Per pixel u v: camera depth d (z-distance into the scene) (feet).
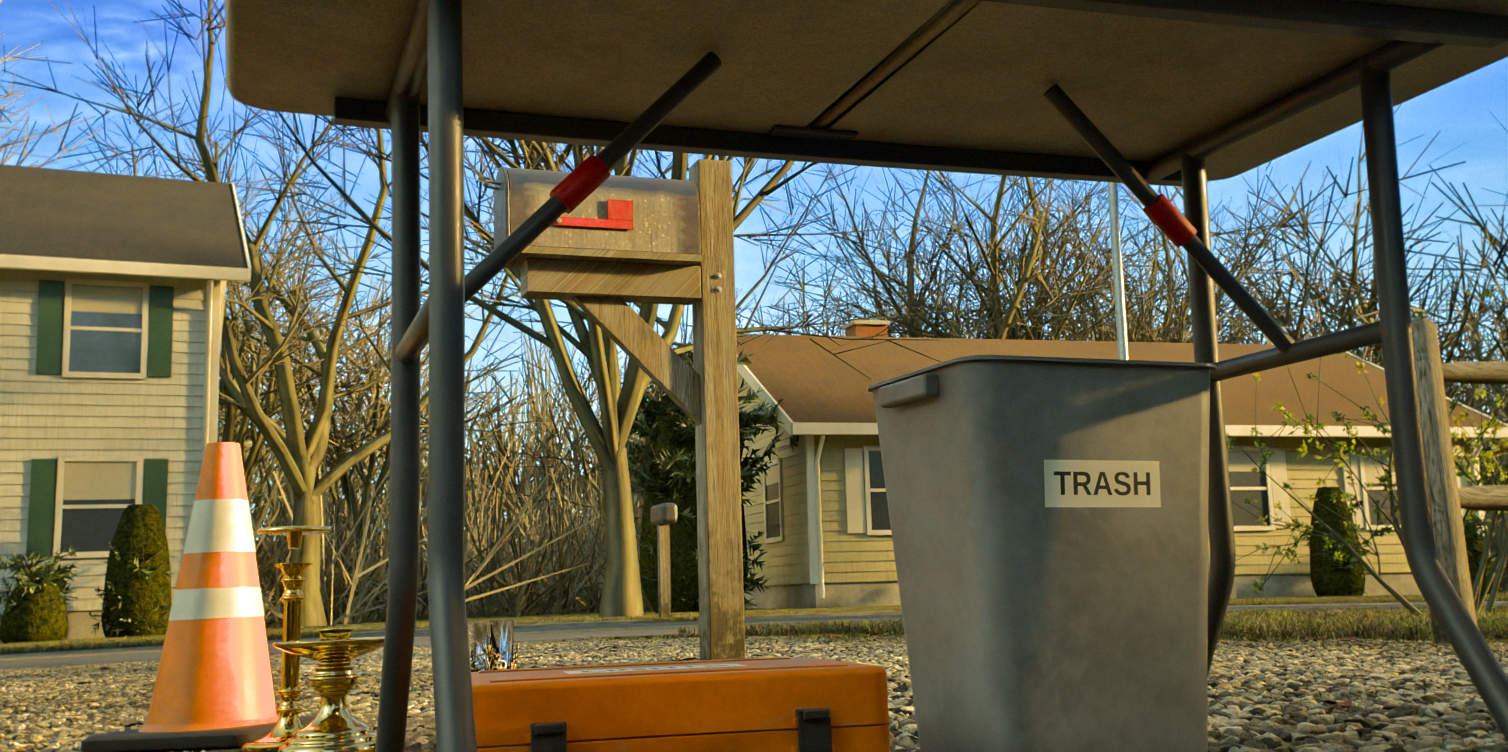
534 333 64.668
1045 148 5.854
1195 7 4.332
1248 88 5.257
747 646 20.190
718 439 12.243
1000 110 5.377
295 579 7.249
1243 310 5.215
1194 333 5.711
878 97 5.191
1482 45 4.730
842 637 23.990
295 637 7.228
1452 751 5.818
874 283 161.185
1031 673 4.602
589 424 64.695
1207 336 5.677
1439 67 5.143
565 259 12.070
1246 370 5.452
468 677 3.543
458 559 3.708
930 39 4.688
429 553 3.711
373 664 19.122
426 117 5.120
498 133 5.211
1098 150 5.112
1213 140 5.643
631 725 3.987
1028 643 4.607
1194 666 4.827
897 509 5.095
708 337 12.350
